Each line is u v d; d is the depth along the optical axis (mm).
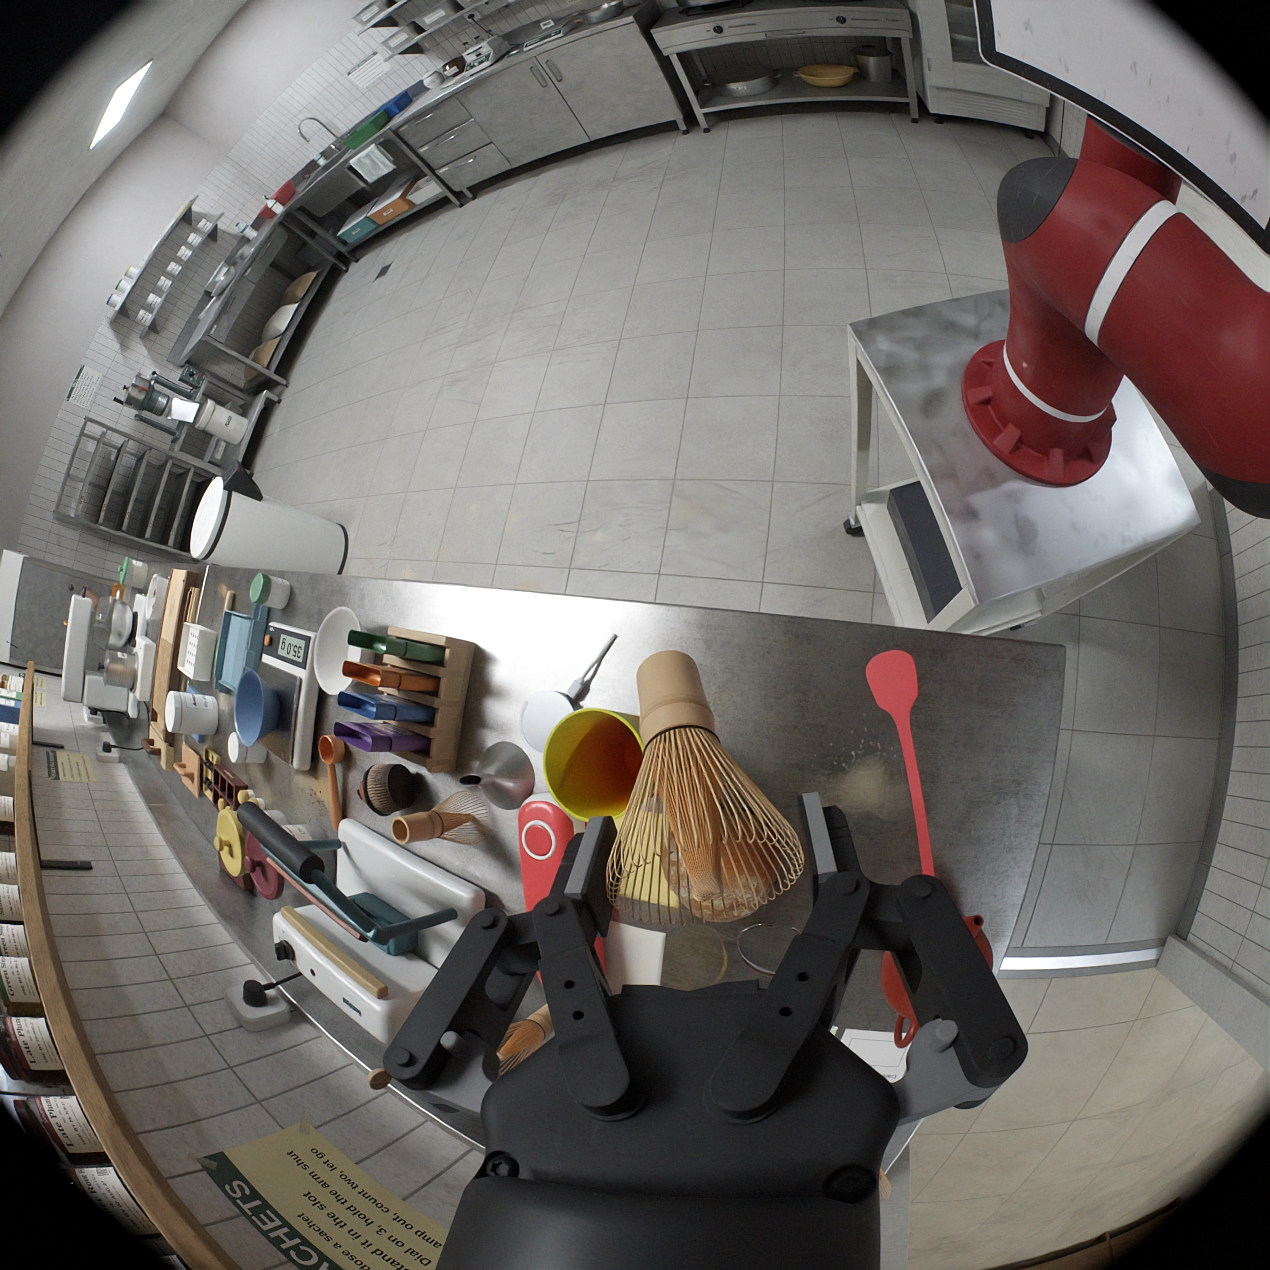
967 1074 52
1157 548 421
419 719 493
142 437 2212
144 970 332
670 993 91
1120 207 111
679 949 402
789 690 415
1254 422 95
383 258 2757
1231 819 563
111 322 1632
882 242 1359
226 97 1188
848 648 402
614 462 1579
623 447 1578
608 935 429
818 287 1423
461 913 452
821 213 1474
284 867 401
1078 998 729
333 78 1467
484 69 1437
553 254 1959
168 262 1878
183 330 2252
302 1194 148
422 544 1850
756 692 425
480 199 2433
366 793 496
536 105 1683
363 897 484
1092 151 121
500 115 1740
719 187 1691
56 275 978
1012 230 203
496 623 542
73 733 876
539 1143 56
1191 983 432
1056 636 1000
